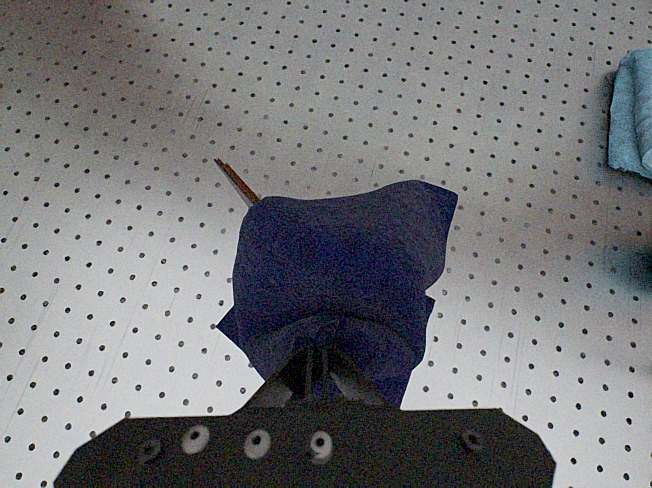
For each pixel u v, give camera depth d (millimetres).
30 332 292
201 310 299
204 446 67
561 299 311
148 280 305
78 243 312
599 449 277
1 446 270
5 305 297
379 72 363
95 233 315
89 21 373
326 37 373
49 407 278
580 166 340
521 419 281
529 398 286
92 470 63
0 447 270
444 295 306
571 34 380
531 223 324
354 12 382
